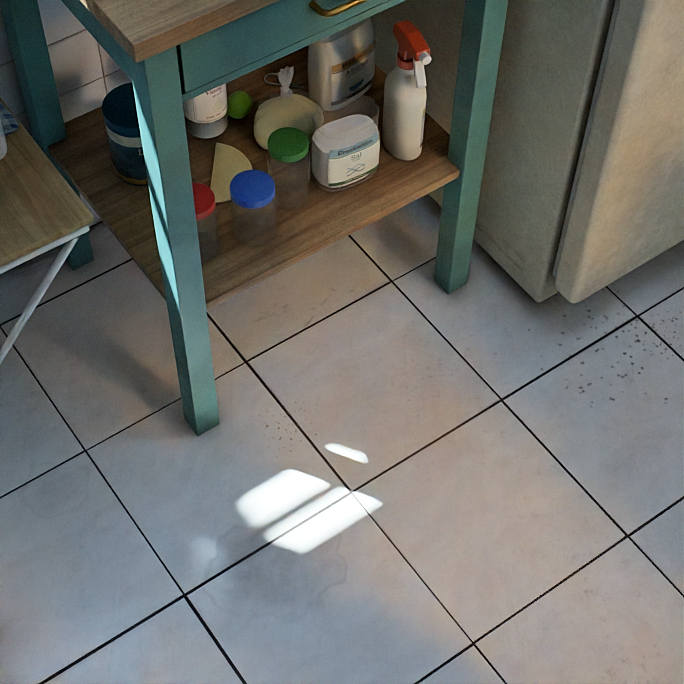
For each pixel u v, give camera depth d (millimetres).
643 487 2115
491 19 1847
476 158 2082
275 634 1955
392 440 2161
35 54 1968
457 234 2215
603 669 1929
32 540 2042
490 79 1951
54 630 1953
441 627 1965
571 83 1899
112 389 2215
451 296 2345
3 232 1775
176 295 1856
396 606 1984
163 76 1533
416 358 2262
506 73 2029
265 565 2022
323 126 2024
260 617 1971
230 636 1952
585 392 2224
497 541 2053
